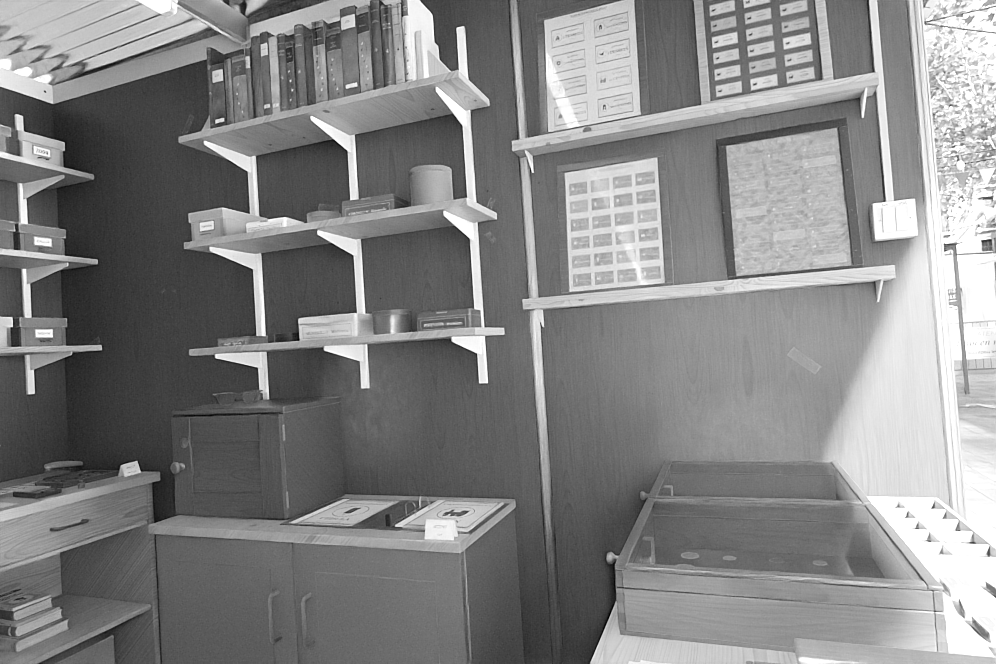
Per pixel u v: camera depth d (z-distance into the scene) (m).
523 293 1.817
